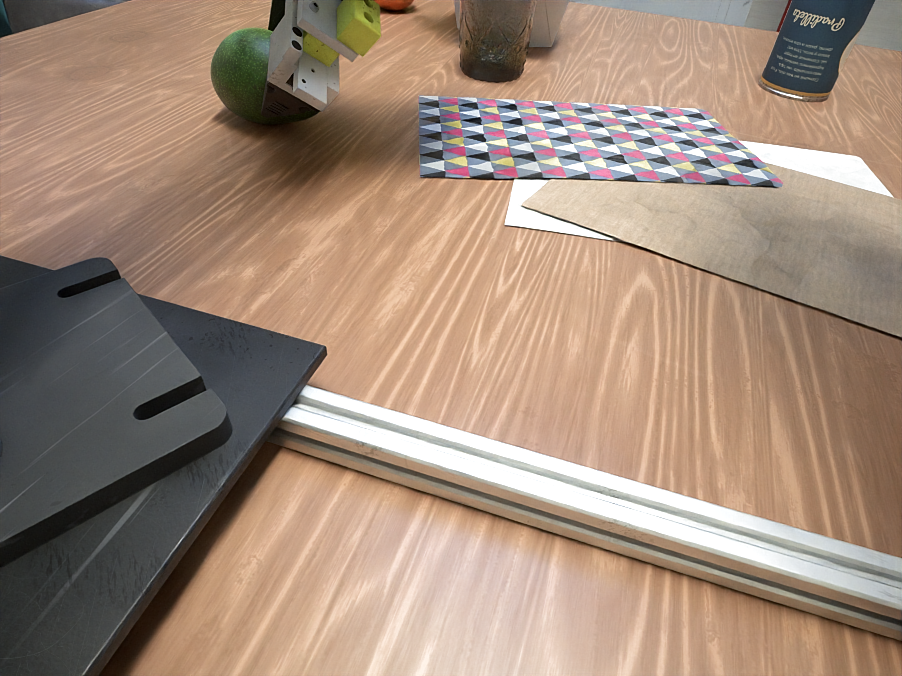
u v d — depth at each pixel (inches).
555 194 15.63
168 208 14.10
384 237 13.68
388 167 16.45
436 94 21.16
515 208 15.01
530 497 7.72
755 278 13.16
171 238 13.13
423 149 17.39
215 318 9.61
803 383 10.78
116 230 13.25
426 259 13.10
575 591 7.55
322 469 8.74
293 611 7.15
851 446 9.69
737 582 7.50
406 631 7.05
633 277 13.06
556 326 11.60
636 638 7.15
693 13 51.33
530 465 8.07
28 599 6.06
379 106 19.94
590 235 14.23
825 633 7.31
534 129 18.97
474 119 19.43
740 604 7.54
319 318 11.35
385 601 7.31
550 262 13.31
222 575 7.43
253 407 8.23
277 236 13.45
